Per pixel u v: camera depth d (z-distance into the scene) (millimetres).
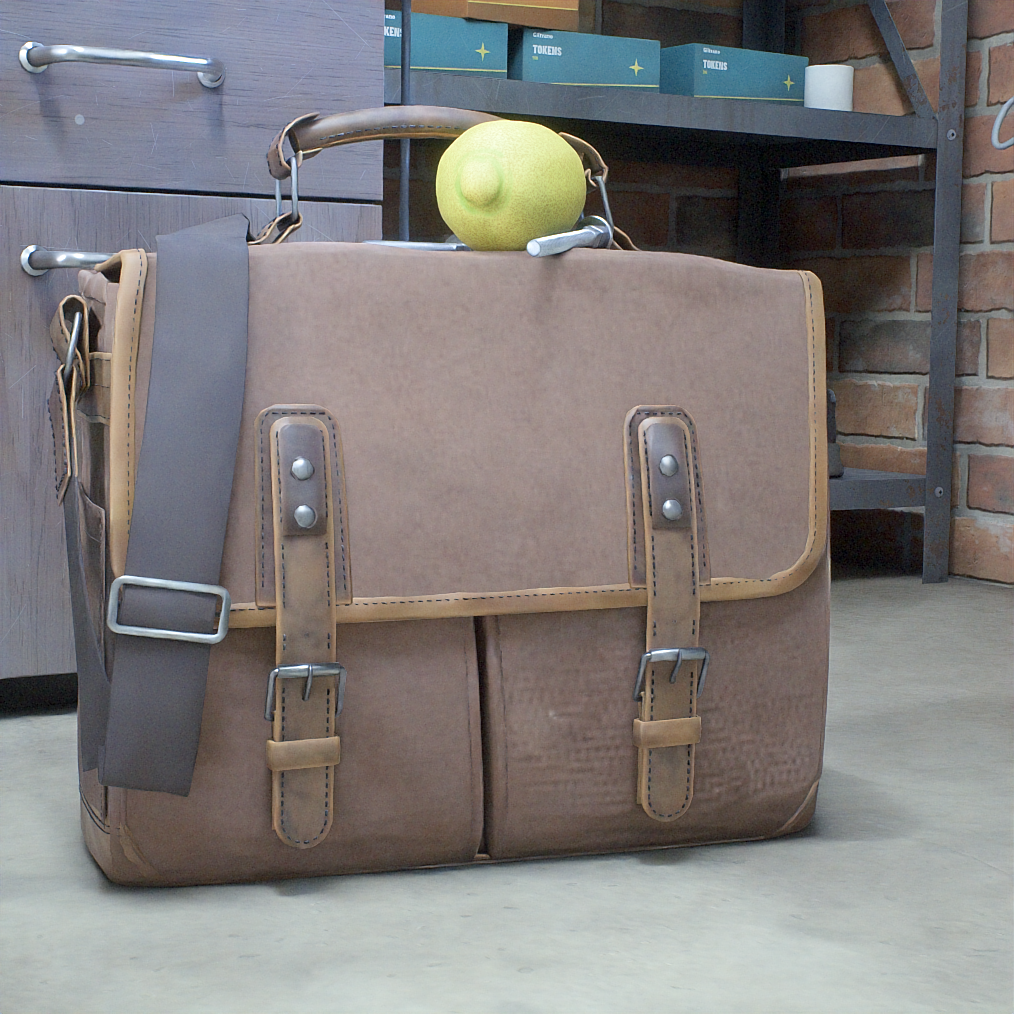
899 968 852
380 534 947
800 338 1044
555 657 983
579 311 999
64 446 938
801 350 1044
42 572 1354
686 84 2136
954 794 1182
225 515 911
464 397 972
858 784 1204
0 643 1343
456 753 973
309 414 943
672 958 861
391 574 947
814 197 2449
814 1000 810
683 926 909
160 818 939
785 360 1039
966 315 2227
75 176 1343
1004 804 1158
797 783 1056
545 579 971
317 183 1437
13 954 853
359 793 962
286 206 1426
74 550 930
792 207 2487
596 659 992
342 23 1436
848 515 2413
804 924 915
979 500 2219
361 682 951
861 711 1442
